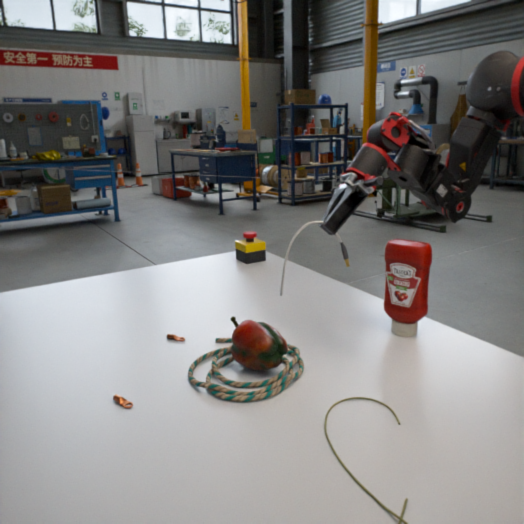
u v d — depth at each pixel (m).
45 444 0.594
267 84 14.311
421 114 10.019
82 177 5.876
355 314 0.973
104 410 0.663
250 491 0.508
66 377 0.754
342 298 1.065
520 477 0.518
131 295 1.120
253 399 0.671
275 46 14.515
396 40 10.628
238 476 0.531
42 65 10.909
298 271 1.271
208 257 1.432
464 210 0.919
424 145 0.848
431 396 0.675
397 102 10.583
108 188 9.609
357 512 0.477
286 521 0.468
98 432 0.615
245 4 10.162
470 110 0.894
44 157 5.654
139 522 0.472
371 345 0.835
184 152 7.184
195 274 1.268
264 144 12.398
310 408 0.654
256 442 0.587
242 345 0.737
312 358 0.795
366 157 0.785
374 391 0.692
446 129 9.448
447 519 0.466
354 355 0.801
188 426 0.622
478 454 0.555
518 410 0.637
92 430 0.619
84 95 11.531
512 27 8.419
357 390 0.696
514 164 8.306
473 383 0.706
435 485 0.510
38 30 11.317
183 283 1.197
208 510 0.485
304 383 0.718
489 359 0.776
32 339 0.896
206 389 0.709
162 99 12.616
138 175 10.076
